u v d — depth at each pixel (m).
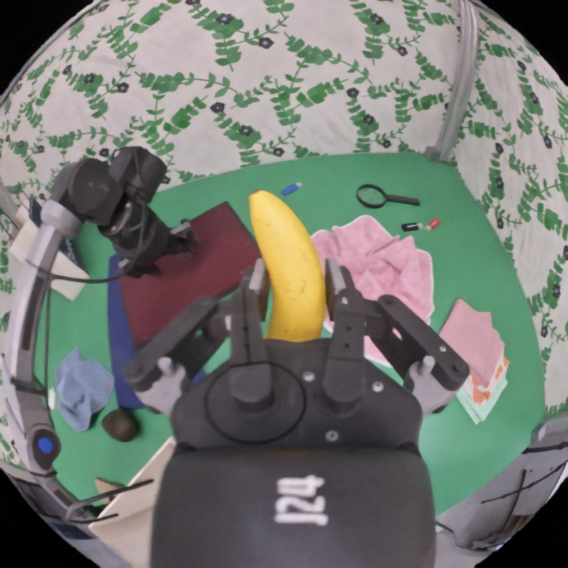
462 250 0.465
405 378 0.087
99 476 0.274
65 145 0.342
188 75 0.340
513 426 0.269
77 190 0.148
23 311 0.111
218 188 0.586
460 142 0.508
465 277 0.435
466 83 0.328
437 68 0.338
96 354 0.410
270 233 0.128
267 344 0.093
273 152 0.585
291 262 0.130
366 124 0.531
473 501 0.646
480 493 0.664
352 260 0.436
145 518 0.151
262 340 0.086
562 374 0.216
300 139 0.560
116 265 0.503
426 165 0.598
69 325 0.443
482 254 0.457
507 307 0.393
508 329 0.371
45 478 0.063
